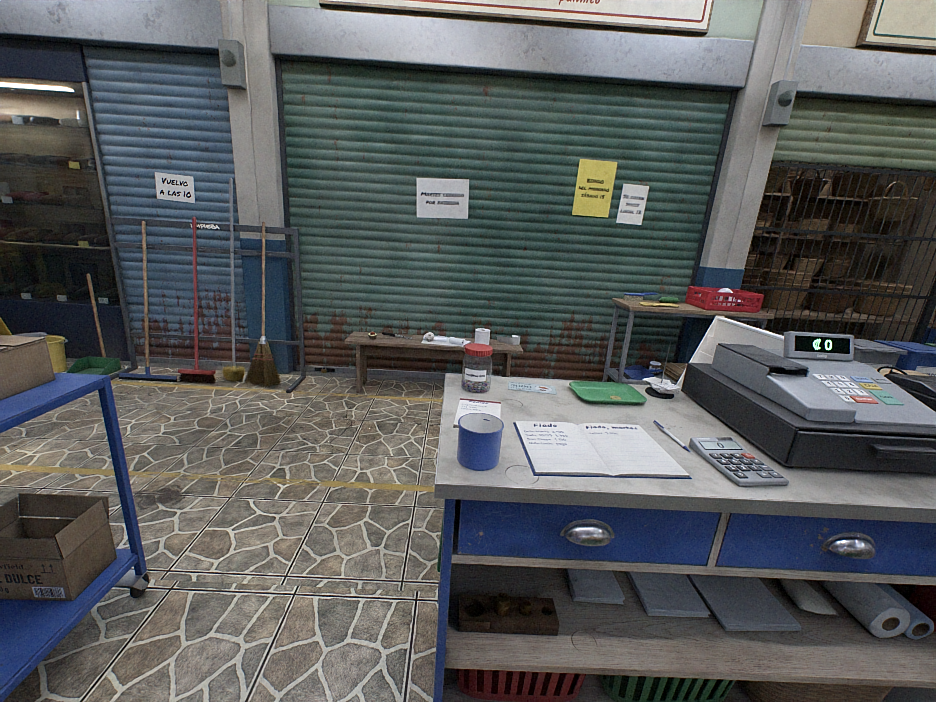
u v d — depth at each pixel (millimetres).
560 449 853
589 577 1143
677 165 3285
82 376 1231
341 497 2076
